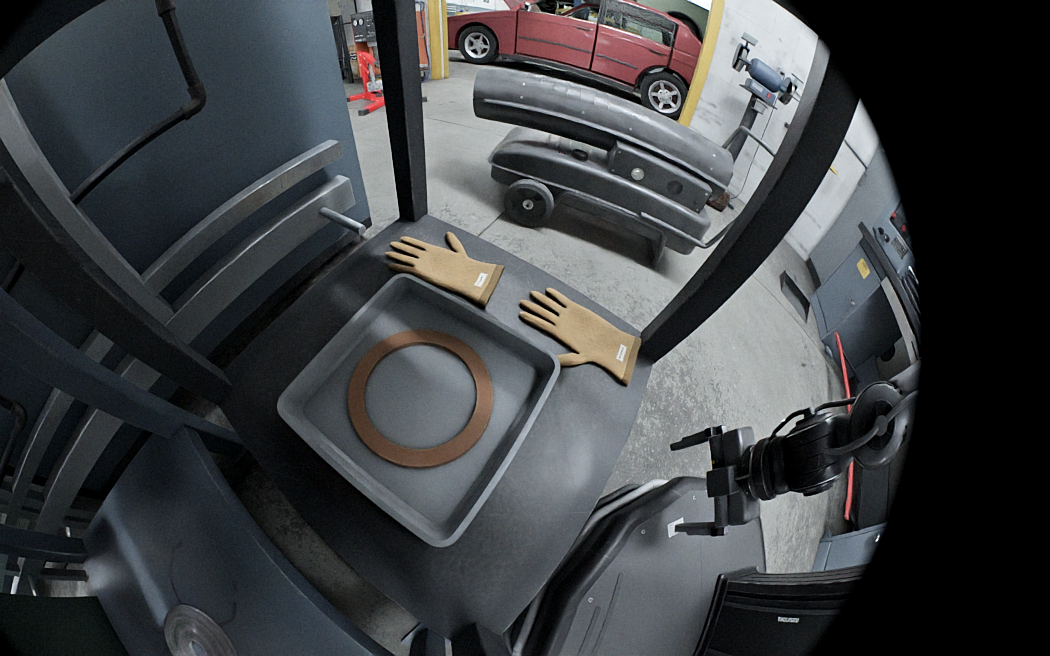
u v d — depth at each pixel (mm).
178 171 357
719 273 232
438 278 513
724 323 668
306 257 745
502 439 375
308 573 465
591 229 911
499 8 5487
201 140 356
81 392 228
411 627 399
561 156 717
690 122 1109
